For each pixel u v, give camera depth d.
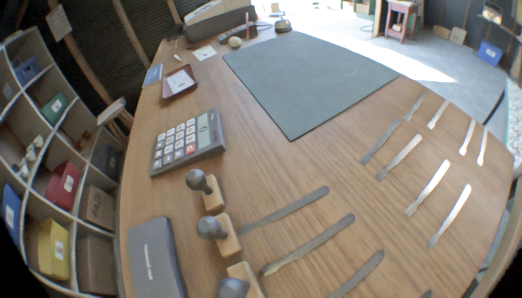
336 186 0.192
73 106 0.979
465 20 1.940
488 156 0.140
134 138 0.328
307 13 4.683
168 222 0.181
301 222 0.169
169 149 0.265
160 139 0.292
